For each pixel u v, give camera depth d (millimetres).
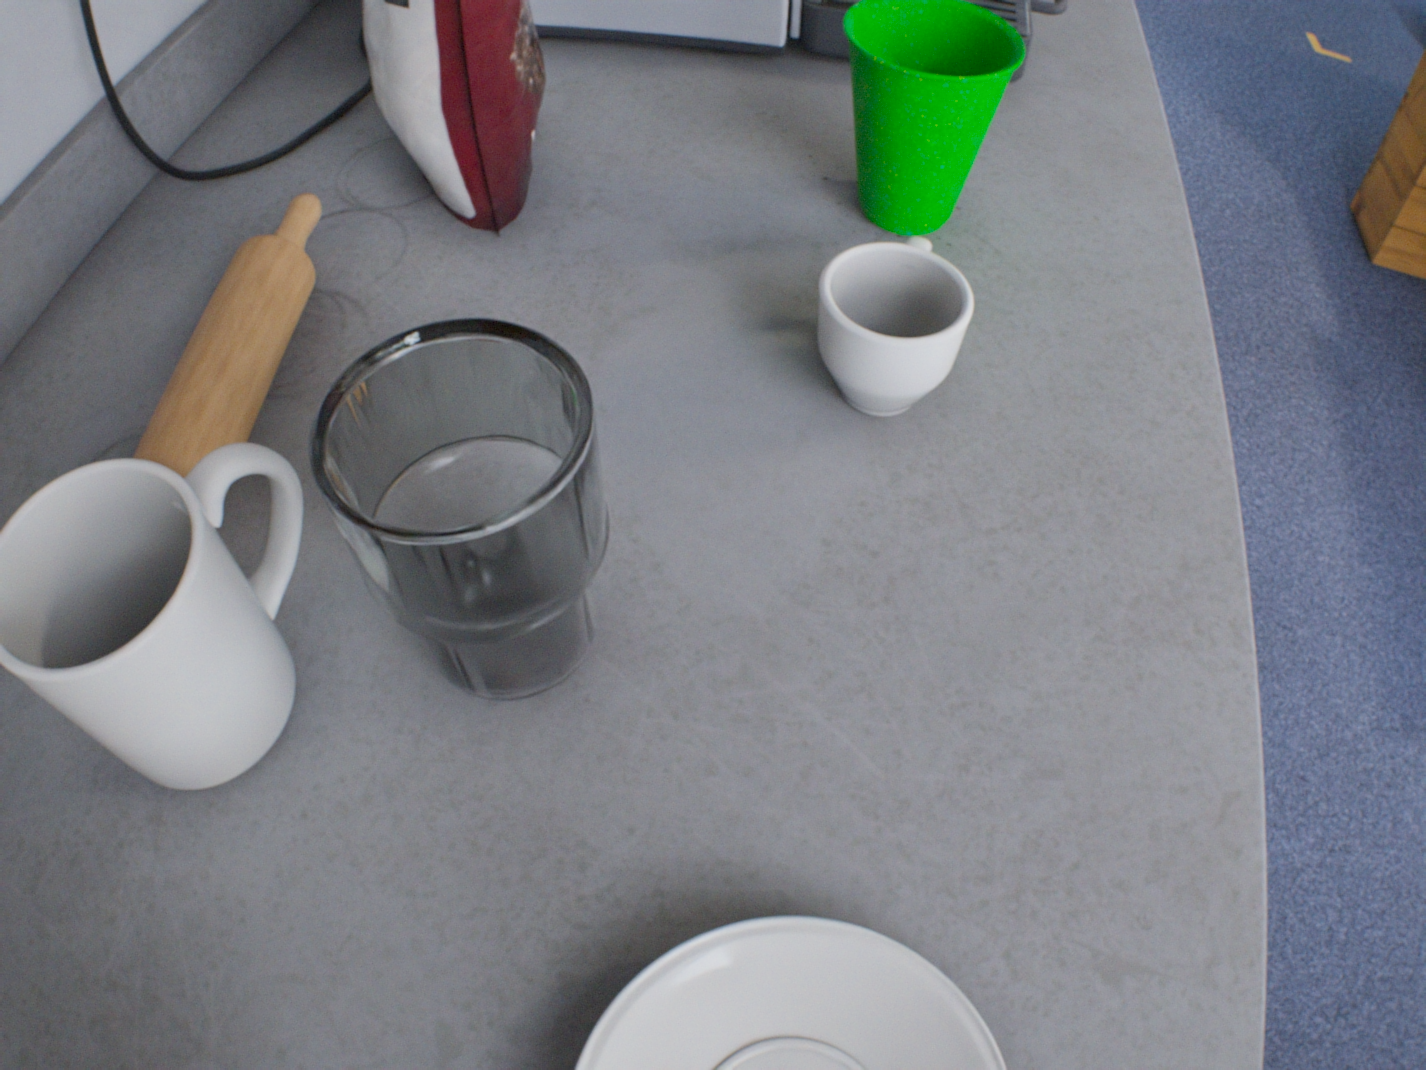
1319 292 1844
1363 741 1278
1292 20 2624
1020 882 308
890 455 410
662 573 378
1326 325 1785
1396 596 1420
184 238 502
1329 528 1499
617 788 329
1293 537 1489
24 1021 273
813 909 305
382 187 520
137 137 494
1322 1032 1045
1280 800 1235
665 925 302
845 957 280
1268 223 1972
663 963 277
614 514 393
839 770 332
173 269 487
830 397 428
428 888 308
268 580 347
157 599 344
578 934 301
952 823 320
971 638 361
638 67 589
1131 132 557
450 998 288
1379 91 2399
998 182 521
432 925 301
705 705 347
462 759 335
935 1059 264
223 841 315
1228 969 286
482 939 299
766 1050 274
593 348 445
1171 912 299
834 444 413
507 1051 279
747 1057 272
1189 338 453
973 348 446
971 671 353
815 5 553
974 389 431
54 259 471
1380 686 1328
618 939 300
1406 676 1336
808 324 454
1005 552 382
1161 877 306
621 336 450
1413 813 1208
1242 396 1667
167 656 263
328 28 637
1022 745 336
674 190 513
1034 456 410
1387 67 2503
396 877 310
